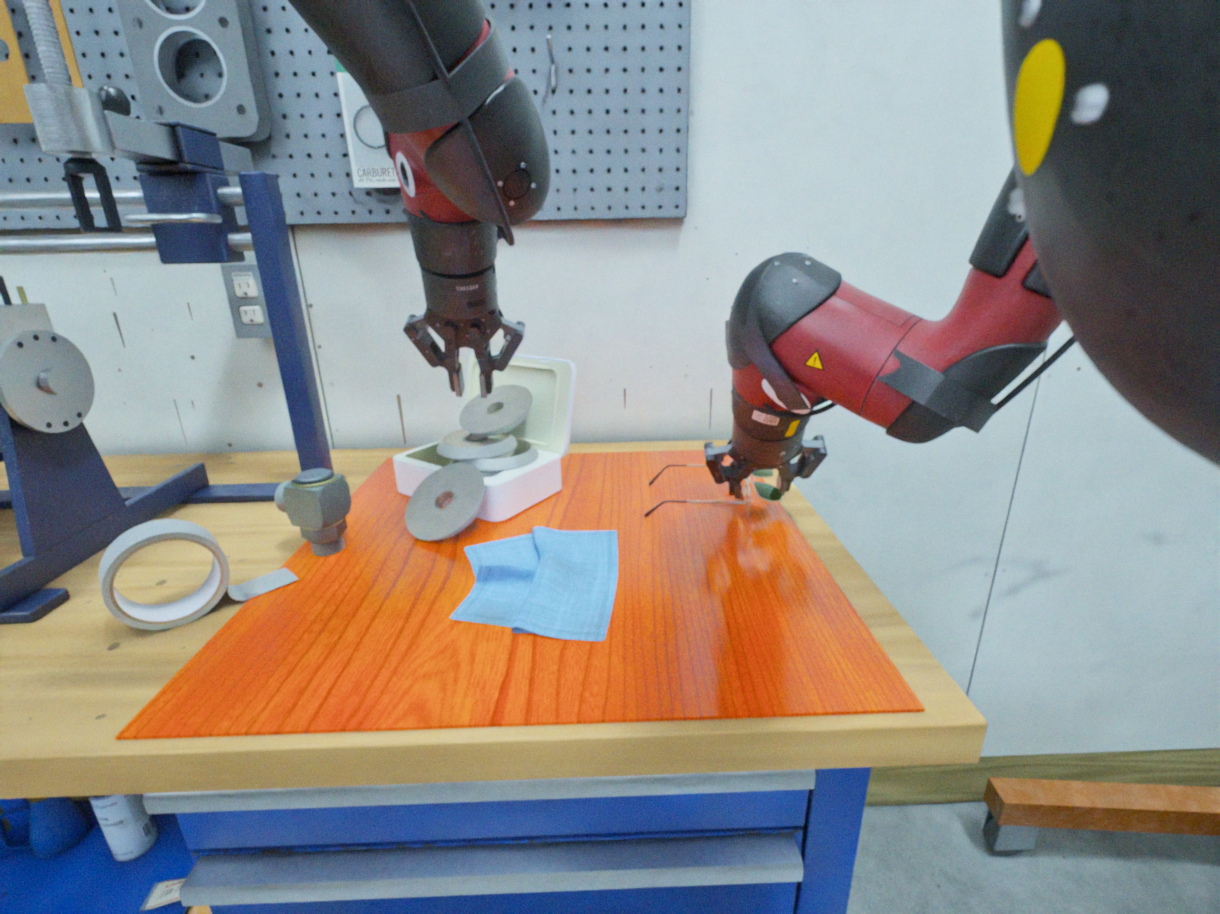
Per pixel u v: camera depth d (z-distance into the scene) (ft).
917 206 3.022
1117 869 3.984
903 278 3.142
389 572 2.040
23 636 1.752
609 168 2.871
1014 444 3.481
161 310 3.092
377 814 1.587
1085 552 3.743
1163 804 3.799
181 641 1.716
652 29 2.676
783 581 1.942
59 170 2.802
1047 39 0.331
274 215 2.281
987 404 1.344
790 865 1.571
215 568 1.874
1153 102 0.261
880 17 2.741
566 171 2.863
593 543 2.202
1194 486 3.607
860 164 2.949
